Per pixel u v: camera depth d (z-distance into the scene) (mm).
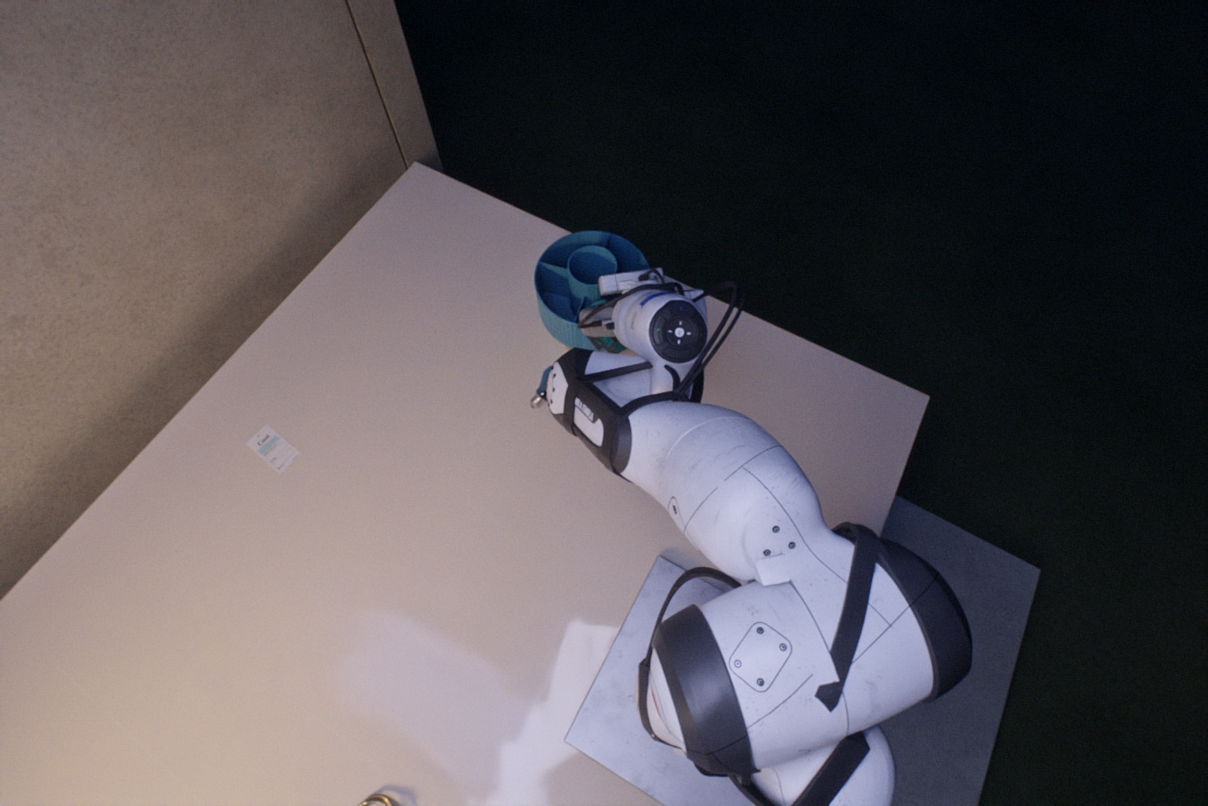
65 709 998
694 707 385
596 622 1072
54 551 1105
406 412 1236
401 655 1043
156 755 973
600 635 1063
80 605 1066
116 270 1082
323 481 1171
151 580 1087
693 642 405
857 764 416
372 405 1241
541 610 1079
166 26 970
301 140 1296
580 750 976
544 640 1058
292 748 981
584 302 1208
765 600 419
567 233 1440
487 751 985
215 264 1254
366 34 1307
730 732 381
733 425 505
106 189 1005
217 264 1258
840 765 414
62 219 970
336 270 1381
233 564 1101
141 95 985
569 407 680
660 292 741
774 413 1252
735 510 432
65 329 1053
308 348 1294
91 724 989
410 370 1277
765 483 434
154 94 1002
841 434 1235
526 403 1250
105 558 1101
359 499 1157
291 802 950
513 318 1336
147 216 1085
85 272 1038
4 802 942
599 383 678
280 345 1296
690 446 500
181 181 1110
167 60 995
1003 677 1696
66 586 1079
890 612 404
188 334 1276
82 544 1111
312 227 1437
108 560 1100
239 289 1336
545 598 1088
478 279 1379
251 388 1251
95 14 883
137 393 1235
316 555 1111
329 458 1191
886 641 395
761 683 385
